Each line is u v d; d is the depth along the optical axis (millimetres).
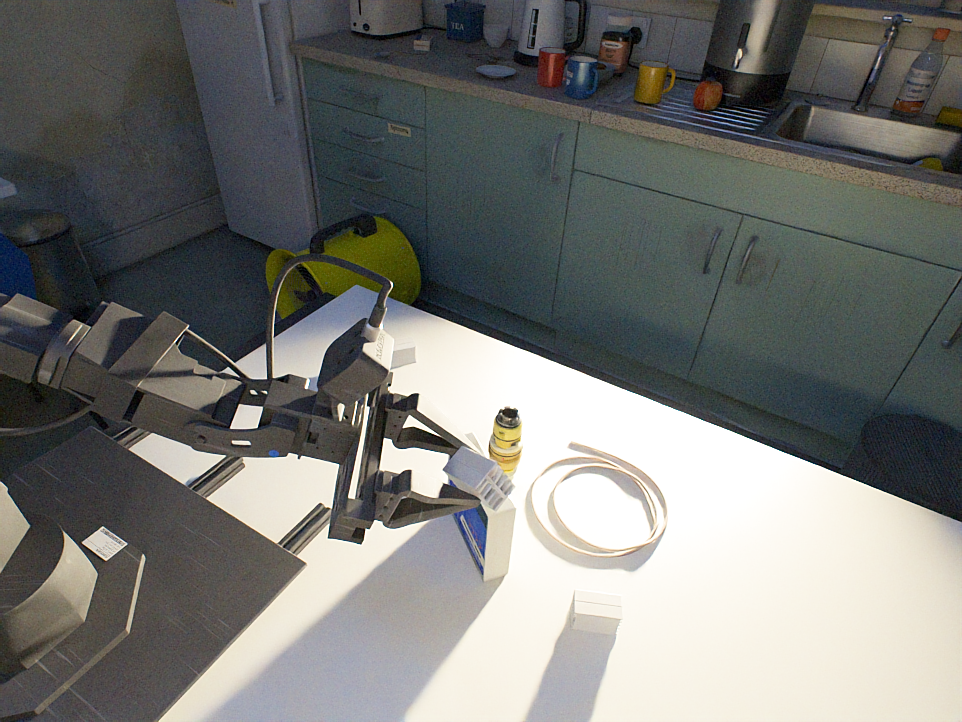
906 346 1550
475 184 2009
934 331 1498
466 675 598
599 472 813
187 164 2697
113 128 2380
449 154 2003
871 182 1380
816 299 1609
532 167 1862
